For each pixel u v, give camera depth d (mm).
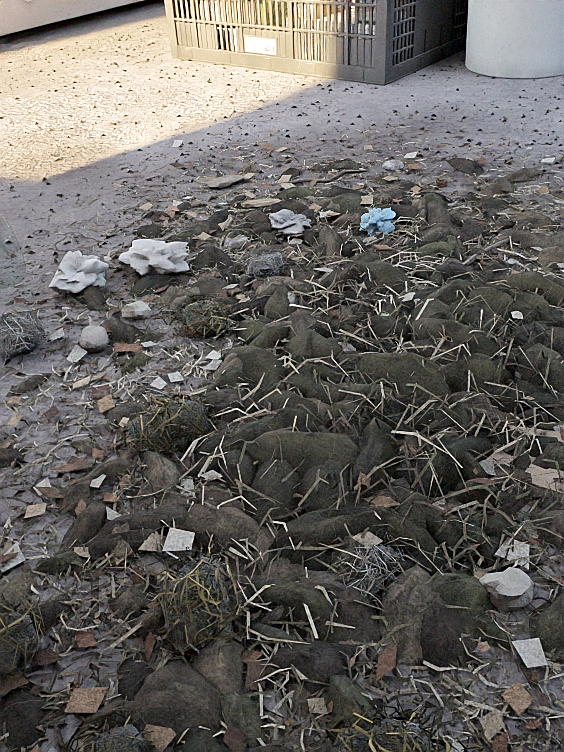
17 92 1542
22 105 1451
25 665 402
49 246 892
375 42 1386
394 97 1353
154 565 475
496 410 575
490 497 493
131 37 1980
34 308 767
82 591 459
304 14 1478
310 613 423
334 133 1197
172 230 912
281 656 405
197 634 407
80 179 1082
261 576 458
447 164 1050
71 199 1017
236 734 373
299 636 420
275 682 400
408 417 563
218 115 1319
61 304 771
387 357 597
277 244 857
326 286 749
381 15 1352
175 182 1050
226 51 1623
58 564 472
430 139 1146
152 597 450
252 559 462
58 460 565
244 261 812
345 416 540
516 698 382
